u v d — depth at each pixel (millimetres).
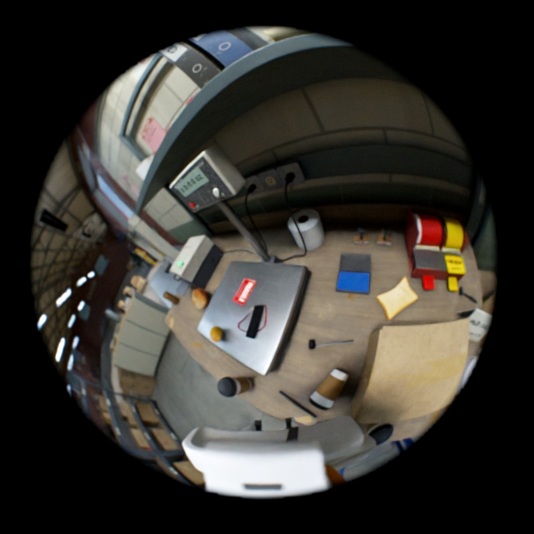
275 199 651
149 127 365
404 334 156
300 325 413
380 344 179
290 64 52
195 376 1344
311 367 321
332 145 334
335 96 177
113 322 6277
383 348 169
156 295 3218
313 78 112
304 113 270
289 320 376
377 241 403
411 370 107
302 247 563
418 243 259
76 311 5798
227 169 256
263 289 462
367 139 254
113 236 11089
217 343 424
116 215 3216
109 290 10769
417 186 259
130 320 1416
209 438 68
